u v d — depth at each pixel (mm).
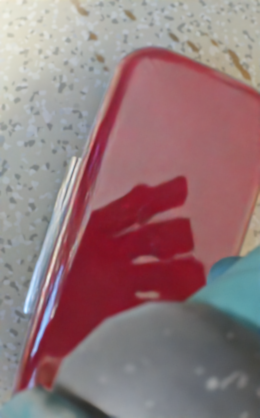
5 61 150
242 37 166
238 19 166
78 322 128
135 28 158
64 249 127
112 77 130
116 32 157
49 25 152
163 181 129
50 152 156
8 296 157
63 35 154
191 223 131
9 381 160
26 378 128
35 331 128
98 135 127
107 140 126
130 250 129
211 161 131
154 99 127
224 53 165
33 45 152
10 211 155
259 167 135
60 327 127
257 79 169
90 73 157
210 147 131
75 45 155
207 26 163
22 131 154
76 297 127
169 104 128
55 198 158
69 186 139
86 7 154
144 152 127
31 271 158
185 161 130
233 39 166
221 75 131
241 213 135
